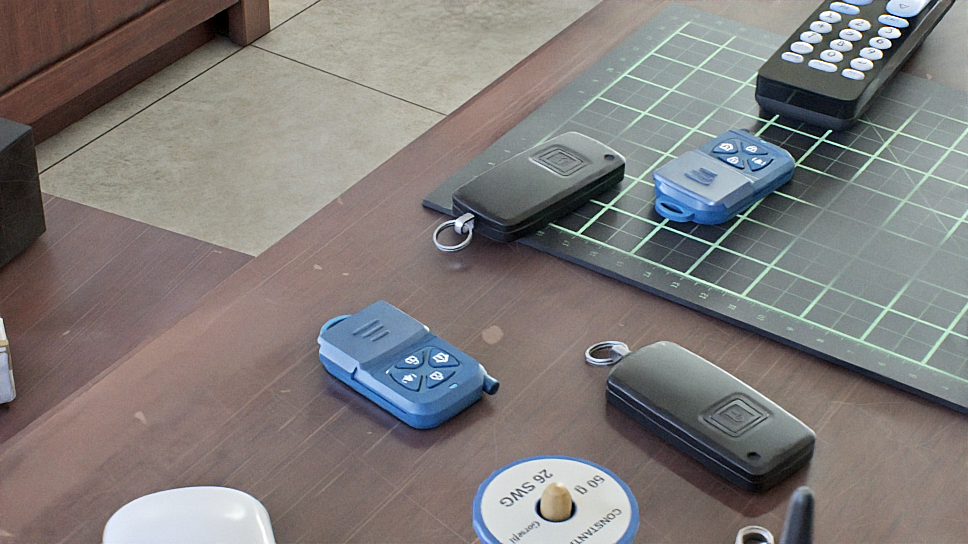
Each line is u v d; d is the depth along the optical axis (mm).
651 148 847
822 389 716
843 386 718
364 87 2665
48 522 651
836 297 758
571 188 798
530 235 790
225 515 630
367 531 650
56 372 1149
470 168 832
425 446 686
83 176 2468
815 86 855
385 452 683
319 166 2496
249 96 2640
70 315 1195
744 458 665
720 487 671
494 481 580
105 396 706
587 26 946
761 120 869
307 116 2599
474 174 828
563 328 744
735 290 761
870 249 786
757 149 827
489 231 784
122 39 2497
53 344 1171
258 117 2595
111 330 1183
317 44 2764
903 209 810
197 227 2377
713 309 750
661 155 843
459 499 663
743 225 799
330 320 736
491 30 2806
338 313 750
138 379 715
